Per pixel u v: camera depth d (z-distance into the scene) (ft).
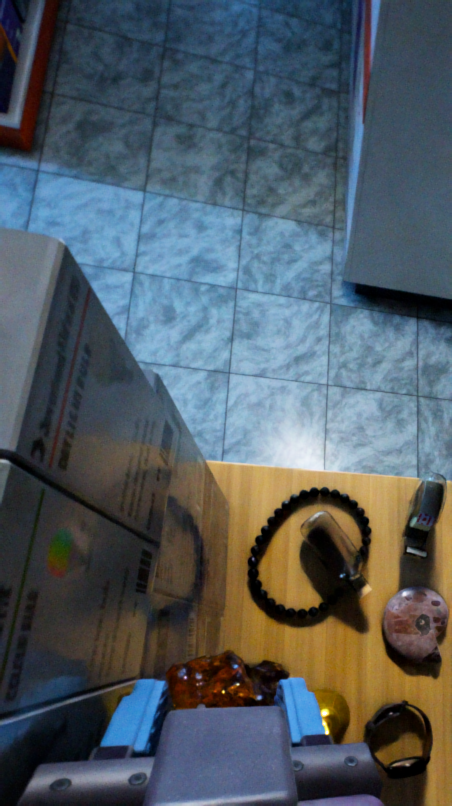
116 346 0.481
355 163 4.006
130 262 4.728
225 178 5.141
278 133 5.400
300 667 1.486
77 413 0.417
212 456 4.540
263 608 1.495
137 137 5.005
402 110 3.300
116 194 4.833
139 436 0.568
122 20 5.235
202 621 1.121
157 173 4.977
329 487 1.618
